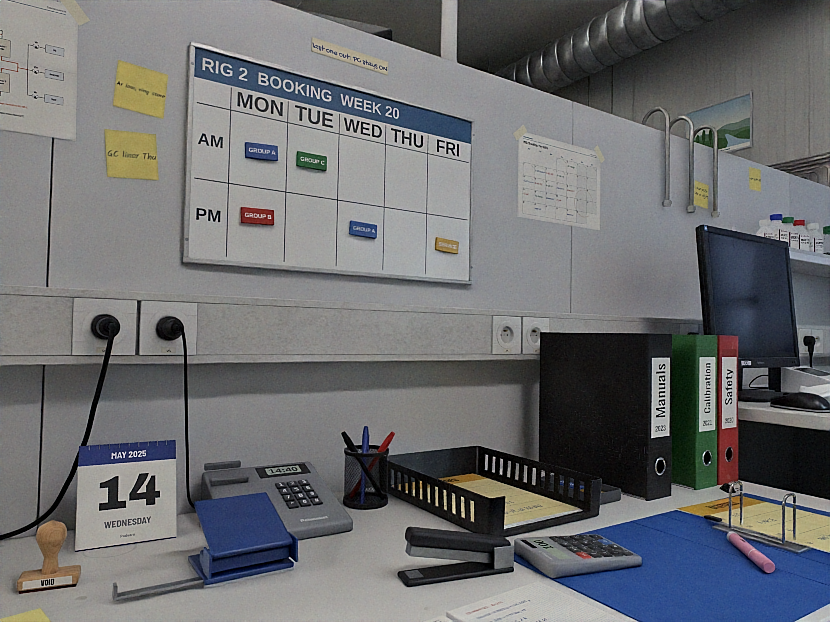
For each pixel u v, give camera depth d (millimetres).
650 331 1618
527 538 841
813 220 2262
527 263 1442
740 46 3486
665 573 773
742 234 1532
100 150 939
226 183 1038
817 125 3128
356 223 1169
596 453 1226
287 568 772
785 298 1628
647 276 1698
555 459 1318
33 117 890
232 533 744
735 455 1294
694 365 1223
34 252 889
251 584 722
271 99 1085
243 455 1056
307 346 1070
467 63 5029
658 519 1004
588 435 1244
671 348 1174
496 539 775
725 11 3278
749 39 3443
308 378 1126
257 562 743
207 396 1023
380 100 1212
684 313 1794
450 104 1321
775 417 1268
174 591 698
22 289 837
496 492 1129
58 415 902
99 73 940
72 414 912
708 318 1417
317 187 1133
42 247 895
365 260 1187
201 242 1013
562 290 1507
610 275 1610
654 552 848
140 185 970
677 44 3831
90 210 930
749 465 1622
